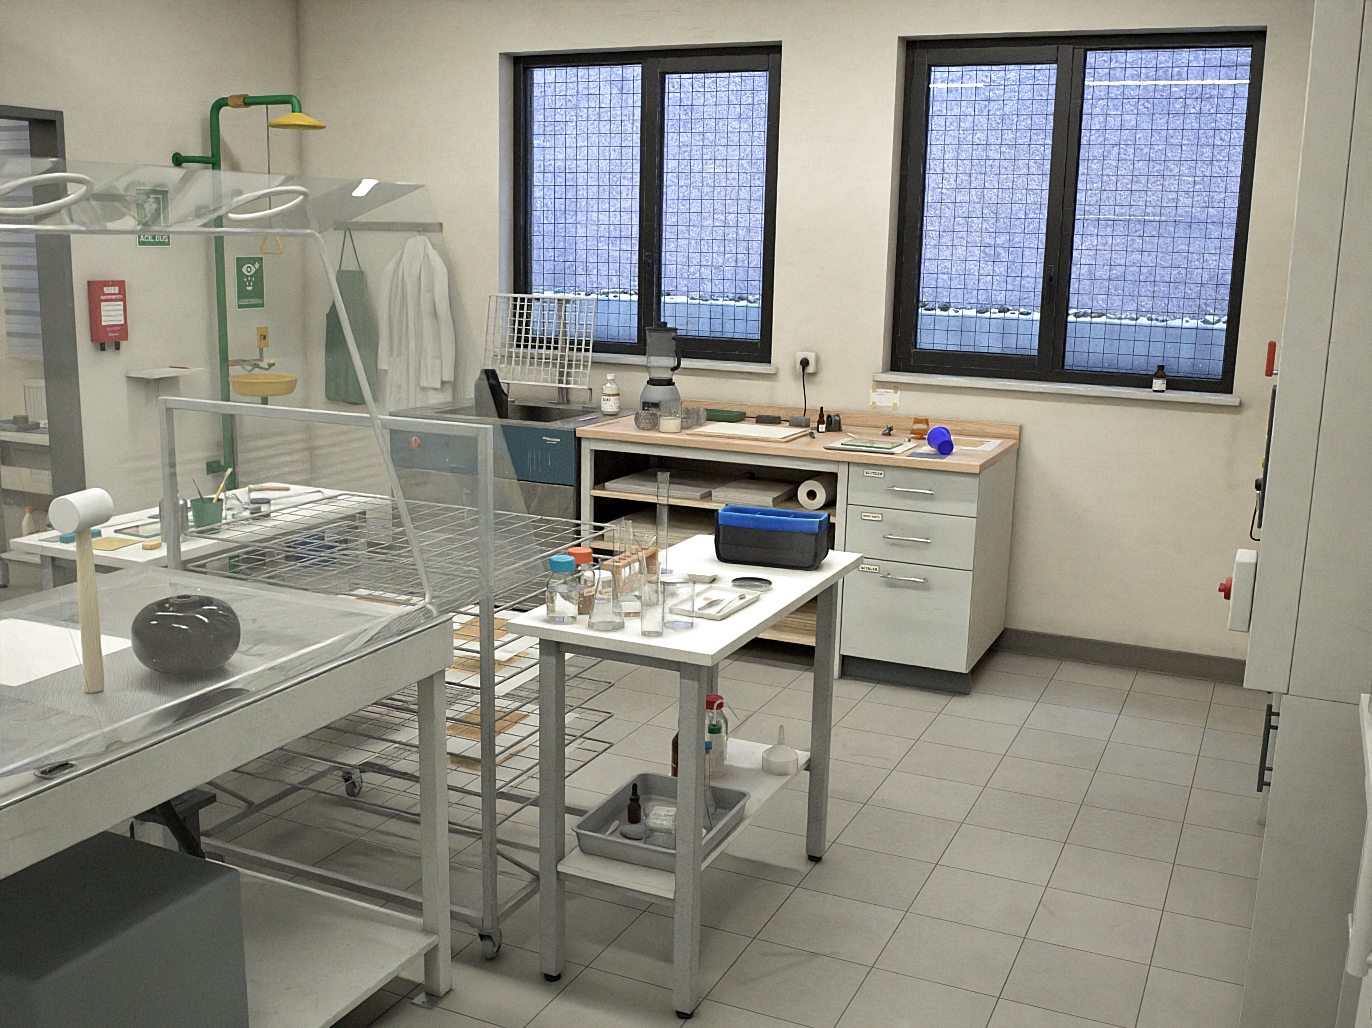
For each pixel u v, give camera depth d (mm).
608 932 3266
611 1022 2886
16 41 5159
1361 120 2251
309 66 6596
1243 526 5154
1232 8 4848
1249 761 4453
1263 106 4864
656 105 5974
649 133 6012
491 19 6128
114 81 5612
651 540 5508
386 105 6447
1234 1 4841
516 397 6429
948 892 3508
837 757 4422
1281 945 2552
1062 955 3200
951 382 5508
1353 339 2317
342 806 3946
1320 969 2528
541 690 2902
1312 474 2384
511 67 6253
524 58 6231
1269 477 2416
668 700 4934
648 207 6079
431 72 6310
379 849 3676
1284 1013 2572
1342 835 2470
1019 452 5469
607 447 5458
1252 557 2488
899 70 5444
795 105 5603
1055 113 5273
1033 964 3158
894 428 5654
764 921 3338
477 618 3500
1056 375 5475
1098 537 5396
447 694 4938
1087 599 5458
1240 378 5065
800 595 3115
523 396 6412
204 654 2334
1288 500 2409
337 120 6582
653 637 2760
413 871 3554
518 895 3165
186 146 6019
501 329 6108
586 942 3217
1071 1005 2986
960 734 4654
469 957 3134
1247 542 5159
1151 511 5291
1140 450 5267
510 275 6442
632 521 5663
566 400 6317
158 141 5868
